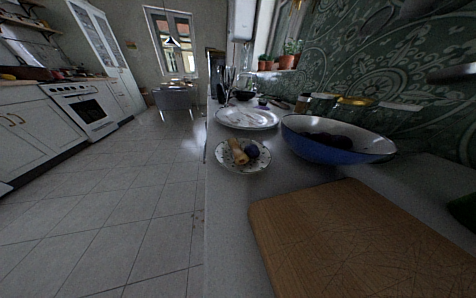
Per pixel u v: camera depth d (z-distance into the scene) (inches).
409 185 7.05
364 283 3.02
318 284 2.95
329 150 5.65
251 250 3.92
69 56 66.96
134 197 37.00
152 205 35.18
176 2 90.51
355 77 16.04
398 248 3.73
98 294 20.71
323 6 19.52
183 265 24.65
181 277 23.17
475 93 8.85
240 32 47.03
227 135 11.37
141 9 89.21
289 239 3.75
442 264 3.45
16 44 49.06
